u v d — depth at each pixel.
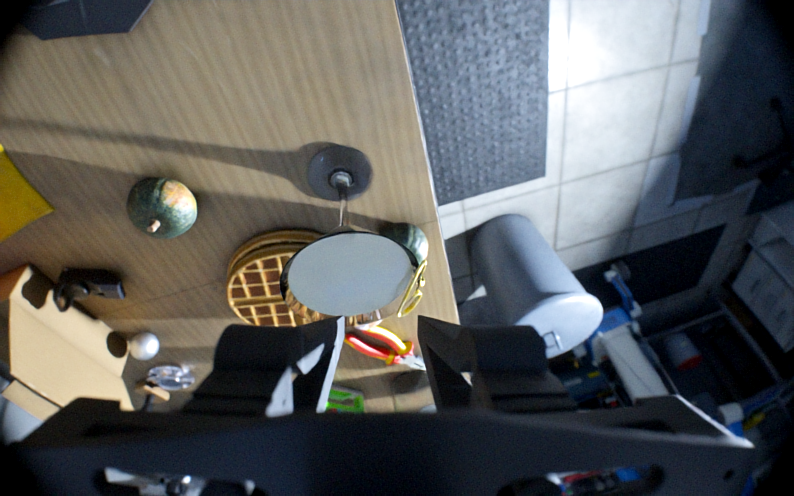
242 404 0.081
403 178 0.467
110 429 0.071
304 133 0.408
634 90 1.432
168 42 0.324
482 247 1.722
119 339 0.571
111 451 0.056
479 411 0.060
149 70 0.336
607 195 1.794
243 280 0.485
